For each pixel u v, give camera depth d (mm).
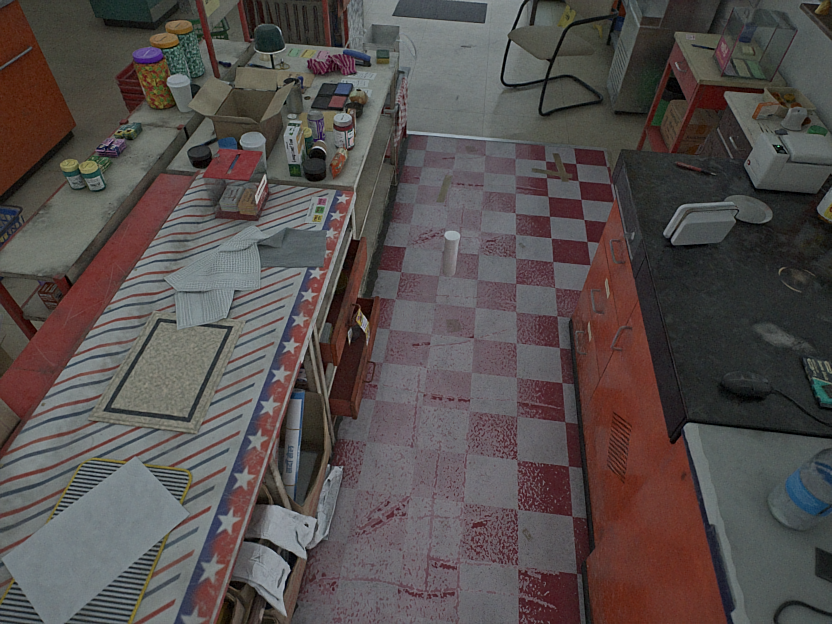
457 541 1921
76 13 5051
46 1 5226
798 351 1332
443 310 2667
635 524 1448
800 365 1303
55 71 4255
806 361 1299
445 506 2005
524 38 3823
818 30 2516
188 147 2151
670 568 1218
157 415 1332
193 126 2273
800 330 1379
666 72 3243
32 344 1473
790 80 2693
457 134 3796
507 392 2352
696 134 3177
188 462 1256
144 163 2032
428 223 3121
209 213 1875
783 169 1728
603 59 4710
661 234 1623
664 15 3516
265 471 1268
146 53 2182
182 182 1993
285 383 1411
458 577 1841
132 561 1104
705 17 3497
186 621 1038
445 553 1892
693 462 1150
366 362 2132
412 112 3987
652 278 1501
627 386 1726
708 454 1147
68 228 1770
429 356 2472
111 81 4172
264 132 2050
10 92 3054
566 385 2386
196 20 4466
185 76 2235
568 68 4569
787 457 1148
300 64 2685
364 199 2523
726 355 1317
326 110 2384
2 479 1185
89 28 4830
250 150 1967
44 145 3338
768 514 1063
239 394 1384
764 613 944
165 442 1288
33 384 1387
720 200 1748
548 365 2458
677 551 1193
